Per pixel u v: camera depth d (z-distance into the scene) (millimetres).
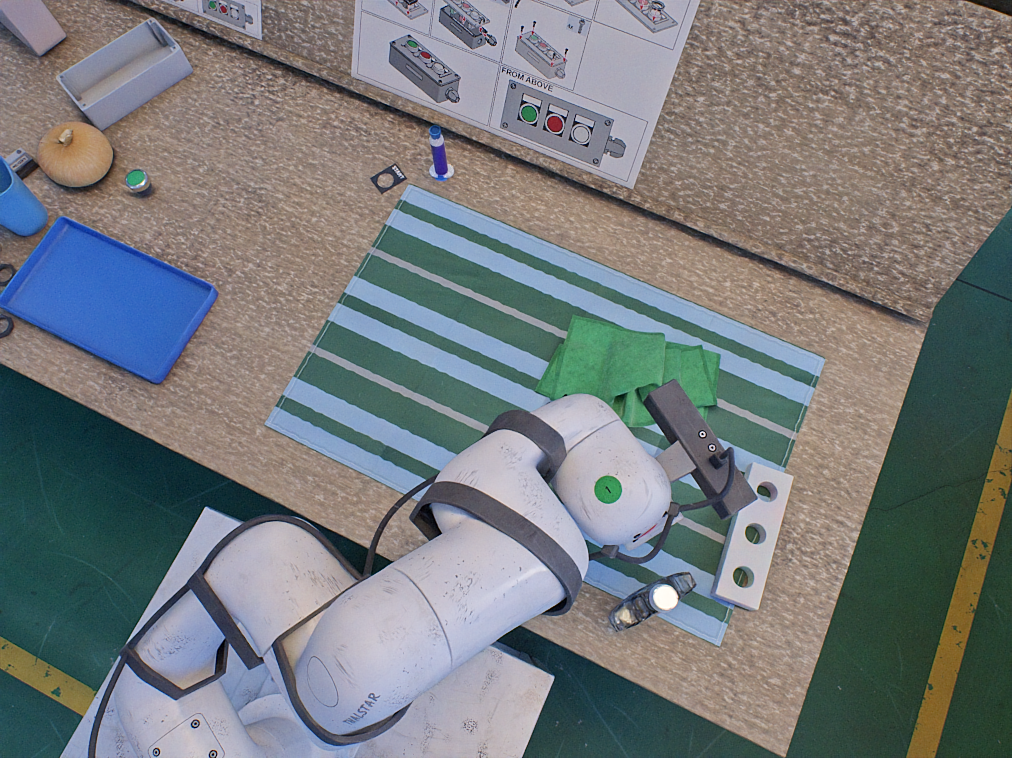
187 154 1081
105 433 1779
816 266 981
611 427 605
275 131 1091
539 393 962
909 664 1602
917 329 985
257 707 828
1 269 1024
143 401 965
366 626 463
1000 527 1689
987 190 859
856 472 927
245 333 993
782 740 834
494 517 526
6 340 993
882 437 940
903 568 1664
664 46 900
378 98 1074
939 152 855
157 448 1766
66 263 1025
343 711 470
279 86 1116
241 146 1084
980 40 778
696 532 905
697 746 1556
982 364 1810
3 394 1812
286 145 1084
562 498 605
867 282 977
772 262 1017
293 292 1011
